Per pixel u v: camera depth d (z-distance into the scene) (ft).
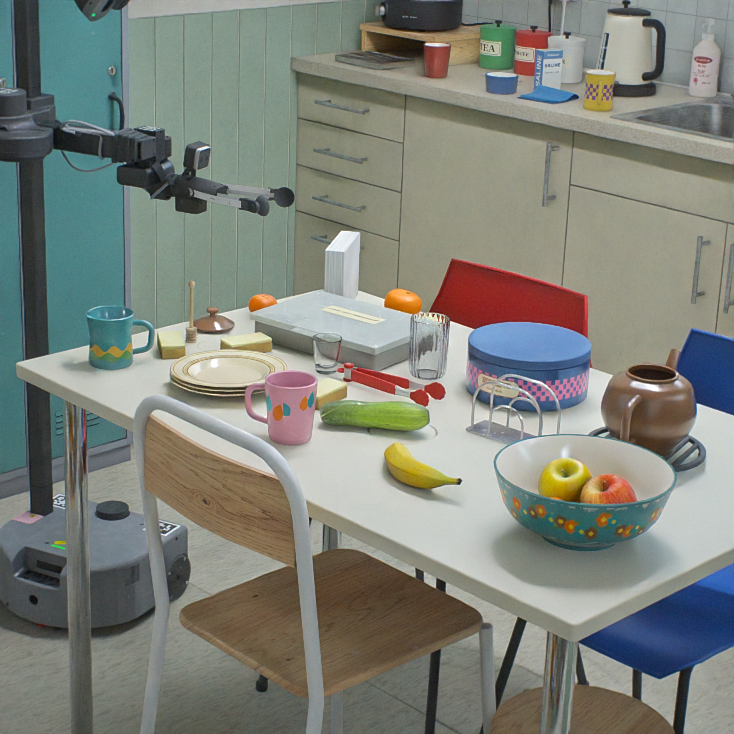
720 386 9.399
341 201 16.122
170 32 14.992
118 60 12.901
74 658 9.661
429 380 9.092
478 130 14.653
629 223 13.670
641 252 13.643
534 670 11.002
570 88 14.970
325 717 10.360
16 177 12.533
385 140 15.514
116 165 13.152
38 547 11.276
